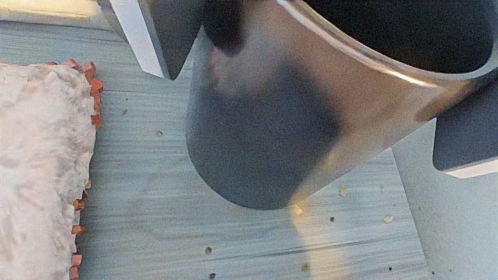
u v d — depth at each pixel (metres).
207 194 0.133
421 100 0.058
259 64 0.062
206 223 0.128
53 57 0.135
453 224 0.187
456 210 0.186
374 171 0.172
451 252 0.188
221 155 0.102
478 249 0.172
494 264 0.164
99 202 0.117
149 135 0.136
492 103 0.068
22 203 0.090
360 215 0.156
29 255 0.086
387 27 0.113
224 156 0.101
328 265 0.139
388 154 0.181
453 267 0.187
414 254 0.157
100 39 0.147
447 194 0.192
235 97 0.075
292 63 0.057
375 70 0.052
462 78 0.058
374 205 0.162
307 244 0.140
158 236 0.120
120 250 0.113
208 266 0.121
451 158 0.075
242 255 0.128
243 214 0.135
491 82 0.070
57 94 0.107
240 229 0.132
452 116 0.080
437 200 0.199
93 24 0.143
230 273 0.123
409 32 0.106
